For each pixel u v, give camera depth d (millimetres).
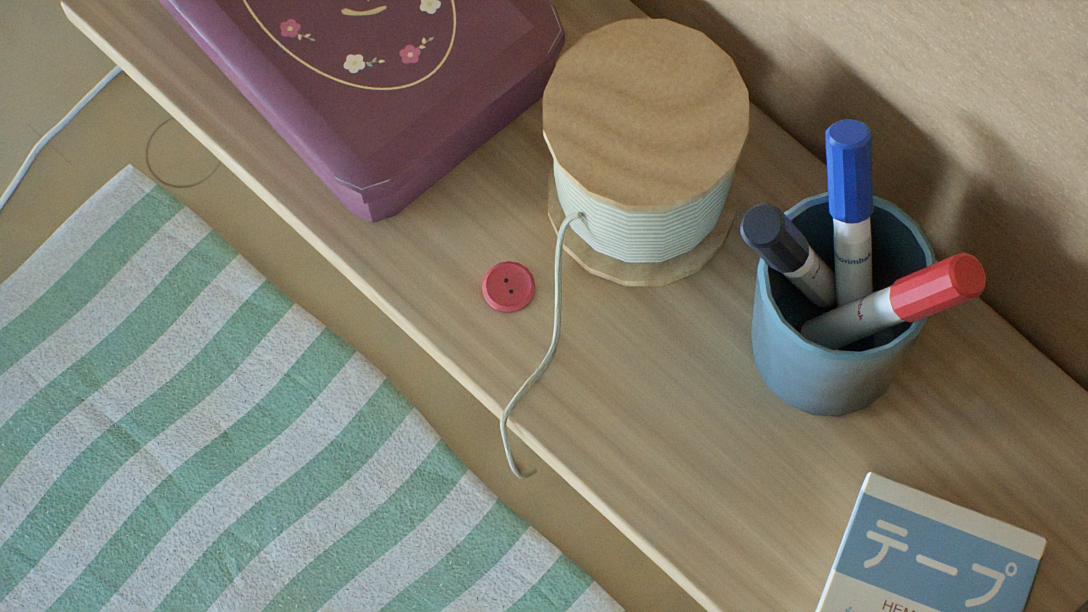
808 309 897
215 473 1264
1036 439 884
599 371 897
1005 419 887
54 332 1292
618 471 884
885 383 864
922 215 897
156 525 1255
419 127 879
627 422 891
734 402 892
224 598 1241
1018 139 778
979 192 838
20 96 1352
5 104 1350
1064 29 693
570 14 948
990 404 890
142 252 1306
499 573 1241
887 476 881
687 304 906
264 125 935
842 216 813
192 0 900
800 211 826
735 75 839
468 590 1239
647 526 877
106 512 1258
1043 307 873
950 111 804
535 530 1248
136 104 1347
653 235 862
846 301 849
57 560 1250
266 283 1298
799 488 880
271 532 1252
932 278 781
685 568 871
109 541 1253
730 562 872
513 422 893
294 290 1307
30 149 1340
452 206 921
